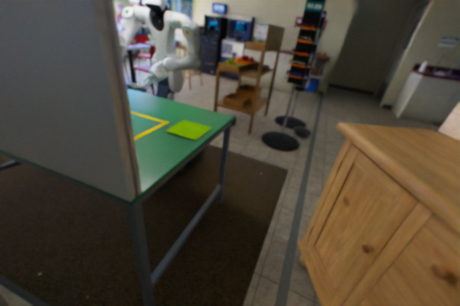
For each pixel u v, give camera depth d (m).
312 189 2.052
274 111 3.933
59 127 0.600
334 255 1.001
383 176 0.749
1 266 1.150
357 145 0.825
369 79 6.252
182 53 5.871
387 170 0.685
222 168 1.523
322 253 1.099
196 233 1.451
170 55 1.637
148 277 0.904
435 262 0.556
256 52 5.131
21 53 0.520
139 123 1.100
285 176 2.174
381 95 5.714
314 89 5.091
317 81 5.124
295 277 1.289
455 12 4.131
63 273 1.147
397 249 0.685
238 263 1.308
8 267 1.148
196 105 3.663
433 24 4.292
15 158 0.806
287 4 5.013
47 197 1.561
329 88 6.486
